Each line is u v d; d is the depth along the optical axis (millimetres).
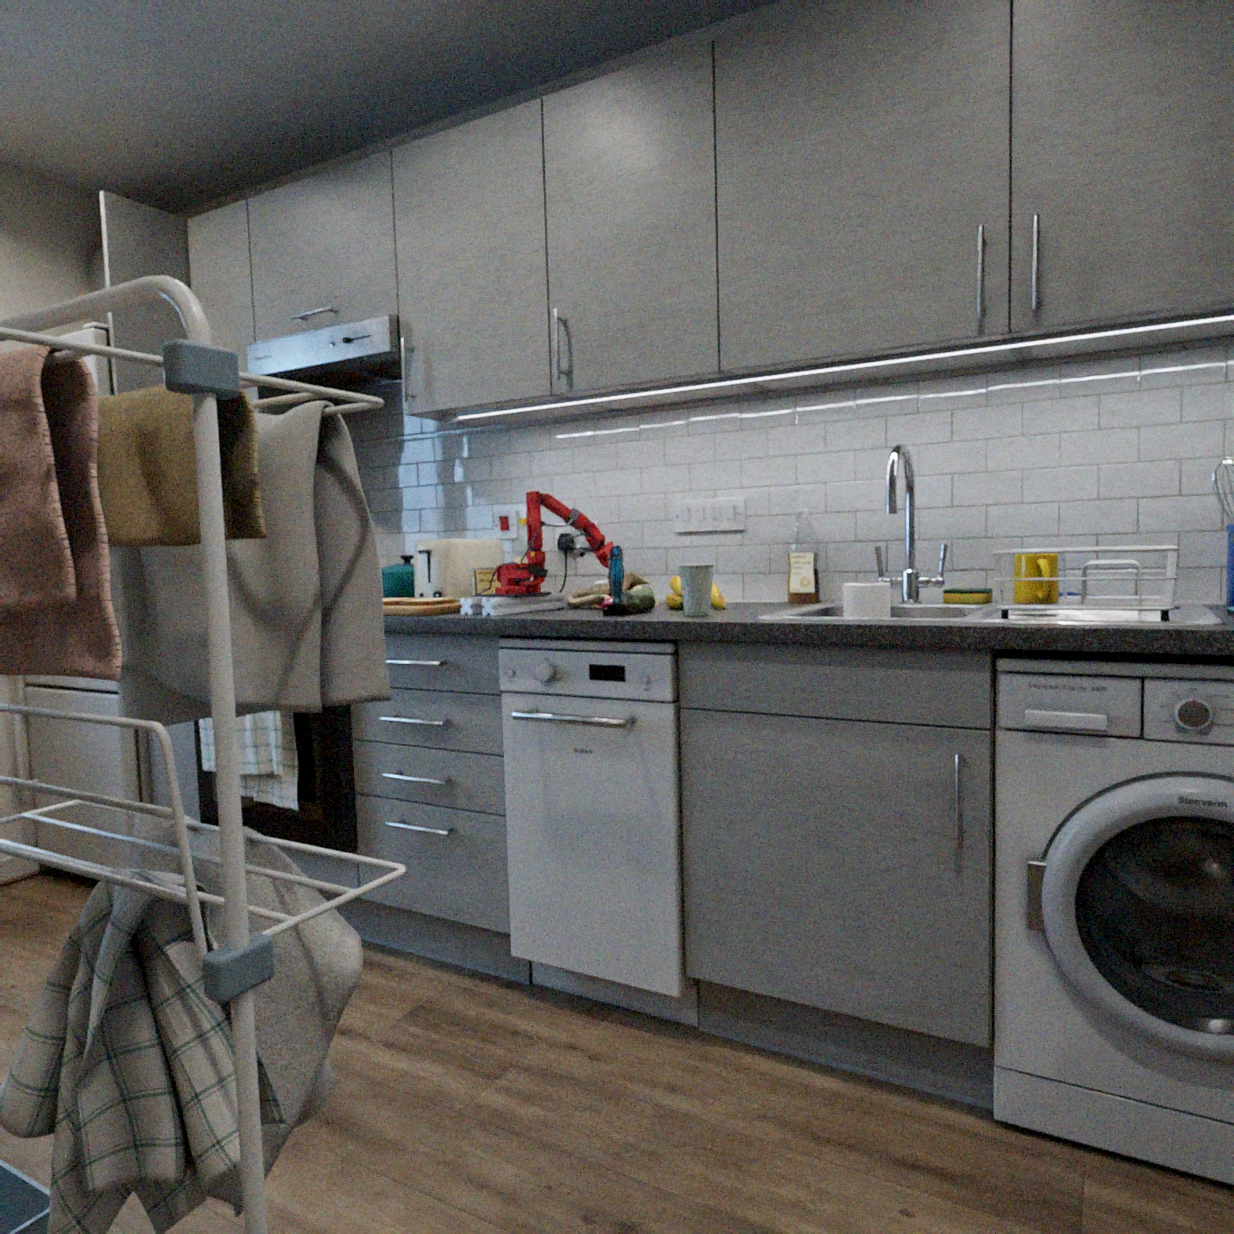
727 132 1925
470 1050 1875
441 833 2116
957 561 2063
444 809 2164
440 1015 2022
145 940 821
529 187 2189
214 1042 814
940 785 1569
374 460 2960
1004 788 1523
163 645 949
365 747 2283
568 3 2162
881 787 1622
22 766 2924
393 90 2540
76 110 2601
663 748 1828
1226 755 1359
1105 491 1901
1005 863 1532
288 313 2650
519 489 2672
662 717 1823
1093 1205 1389
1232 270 1501
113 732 2730
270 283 2678
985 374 2001
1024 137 1640
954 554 2065
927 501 2086
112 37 2248
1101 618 1566
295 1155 1559
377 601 852
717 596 2048
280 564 836
